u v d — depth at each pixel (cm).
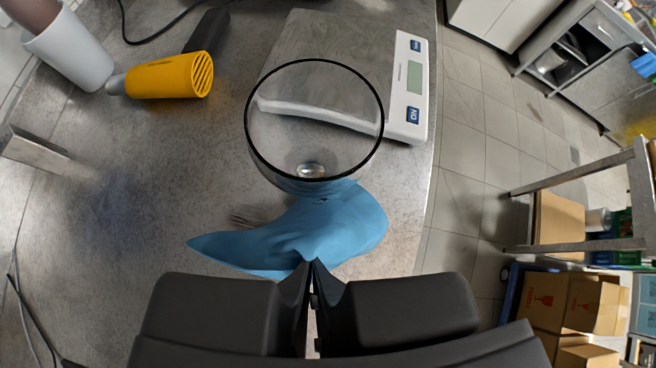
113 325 23.8
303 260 12.9
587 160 146.5
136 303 25.2
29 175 25.7
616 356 50.2
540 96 154.4
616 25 72.0
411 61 32.4
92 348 22.3
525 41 133.4
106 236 26.7
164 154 30.1
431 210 124.4
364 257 29.2
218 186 29.8
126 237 27.1
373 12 38.6
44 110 26.2
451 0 145.9
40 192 26.5
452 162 131.5
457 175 130.0
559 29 97.2
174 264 27.1
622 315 53.6
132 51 33.8
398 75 31.6
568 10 87.8
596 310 54.6
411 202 31.1
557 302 74.8
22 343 20.0
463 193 128.0
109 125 30.3
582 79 116.3
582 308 61.0
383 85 30.3
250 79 33.4
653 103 94.3
